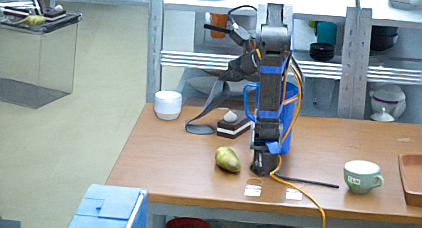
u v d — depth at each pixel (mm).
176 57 3453
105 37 6920
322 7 3483
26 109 5631
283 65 2845
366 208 2782
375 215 2765
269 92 2869
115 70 6305
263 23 2830
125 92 5955
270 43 2787
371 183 2843
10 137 5259
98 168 4962
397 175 2994
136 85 6074
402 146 3200
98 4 7673
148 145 3111
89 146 5203
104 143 5249
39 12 5737
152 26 3418
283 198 2816
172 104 3290
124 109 5704
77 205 4584
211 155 3065
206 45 4744
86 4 7658
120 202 1510
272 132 2930
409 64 4593
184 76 4289
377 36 4694
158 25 3415
